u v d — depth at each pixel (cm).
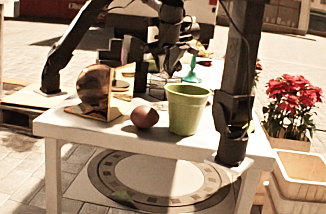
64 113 89.5
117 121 88.6
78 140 81.5
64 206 134.1
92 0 100.1
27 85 249.4
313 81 514.9
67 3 1135.7
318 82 512.8
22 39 598.1
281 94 147.8
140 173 170.9
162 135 82.8
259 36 64.1
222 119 66.5
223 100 67.3
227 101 66.4
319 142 243.1
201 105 81.5
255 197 150.9
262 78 476.7
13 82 287.3
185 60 190.4
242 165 68.9
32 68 372.8
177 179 169.2
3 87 281.6
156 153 80.0
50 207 91.1
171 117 83.6
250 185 82.0
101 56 112.1
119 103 90.5
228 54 66.0
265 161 77.4
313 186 99.2
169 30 86.5
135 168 175.5
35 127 82.1
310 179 122.2
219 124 67.3
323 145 239.0
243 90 66.3
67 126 81.1
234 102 65.2
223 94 67.2
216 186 166.0
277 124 144.2
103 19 1137.4
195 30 117.6
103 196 146.1
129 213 136.0
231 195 158.9
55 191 89.3
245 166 68.6
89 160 177.5
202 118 99.1
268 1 62.1
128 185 158.1
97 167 172.1
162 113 99.4
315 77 560.2
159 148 79.6
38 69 372.2
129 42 112.9
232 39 64.8
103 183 157.6
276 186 109.0
